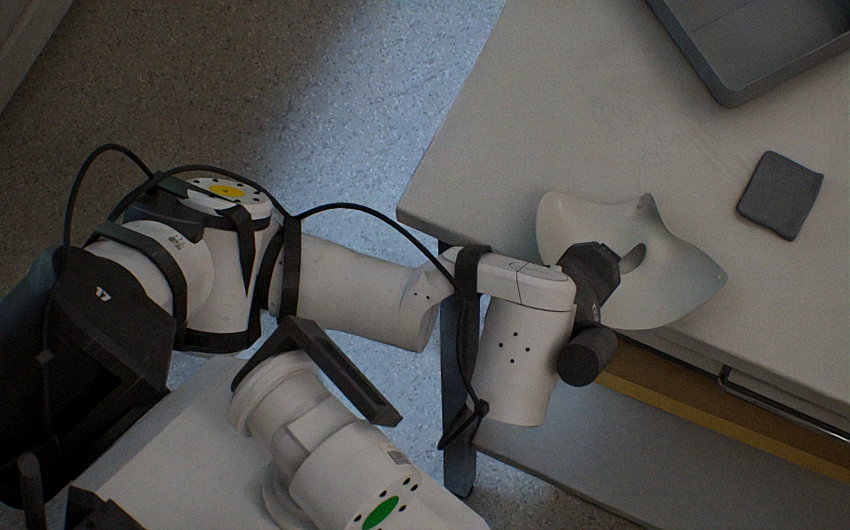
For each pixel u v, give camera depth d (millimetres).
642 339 1948
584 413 2494
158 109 2942
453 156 1885
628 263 1836
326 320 1563
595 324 1591
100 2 3022
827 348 1798
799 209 1854
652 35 1939
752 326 1808
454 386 2302
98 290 1295
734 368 1907
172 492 1224
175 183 1540
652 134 1893
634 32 1941
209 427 1252
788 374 1788
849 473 2336
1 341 1275
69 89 2958
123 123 2933
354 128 2925
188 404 1261
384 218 1518
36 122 2935
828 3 1944
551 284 1518
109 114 2939
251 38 2992
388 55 2977
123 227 1440
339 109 2939
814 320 1810
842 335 1803
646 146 1887
